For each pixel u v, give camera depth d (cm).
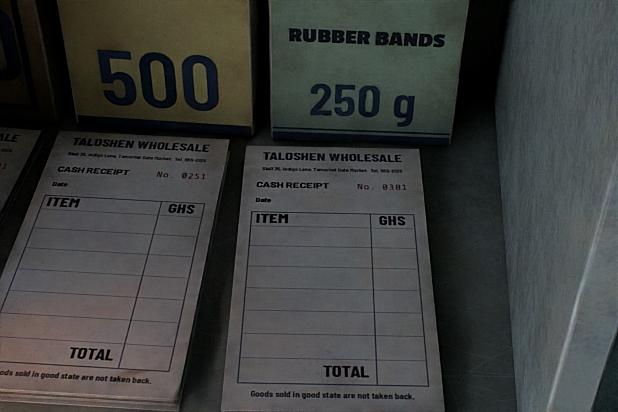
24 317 50.8
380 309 51.7
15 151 60.2
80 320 50.7
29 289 52.2
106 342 49.8
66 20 58.3
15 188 58.8
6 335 49.9
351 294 52.4
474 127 64.2
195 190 58.0
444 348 51.1
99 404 48.1
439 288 54.1
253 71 60.3
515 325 50.5
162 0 57.0
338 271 53.5
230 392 47.7
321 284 52.8
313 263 53.9
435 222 57.8
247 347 49.7
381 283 53.0
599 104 35.0
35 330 50.2
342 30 57.4
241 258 54.1
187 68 59.9
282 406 47.2
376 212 56.9
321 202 57.4
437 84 59.5
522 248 49.9
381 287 52.8
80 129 63.3
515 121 55.4
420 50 58.0
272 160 60.0
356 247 54.9
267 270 53.5
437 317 52.6
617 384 89.7
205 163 59.7
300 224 56.1
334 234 55.6
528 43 52.5
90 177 58.6
